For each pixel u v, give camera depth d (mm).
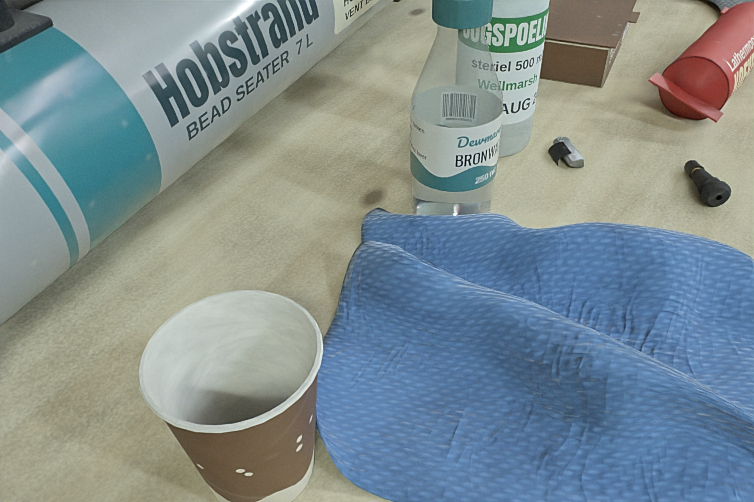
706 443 286
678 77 513
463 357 336
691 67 507
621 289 355
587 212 438
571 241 357
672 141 506
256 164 498
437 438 304
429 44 669
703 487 273
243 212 450
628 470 284
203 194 468
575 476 286
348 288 373
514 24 425
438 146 380
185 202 461
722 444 285
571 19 605
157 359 253
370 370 336
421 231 399
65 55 328
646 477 281
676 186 459
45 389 334
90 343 358
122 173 347
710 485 273
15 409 325
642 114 541
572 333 302
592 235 356
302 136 529
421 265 346
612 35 572
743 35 539
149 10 364
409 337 350
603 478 284
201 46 379
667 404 281
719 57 505
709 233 417
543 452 296
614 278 356
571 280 361
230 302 272
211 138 409
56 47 329
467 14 338
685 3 739
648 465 283
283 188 471
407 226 405
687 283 345
